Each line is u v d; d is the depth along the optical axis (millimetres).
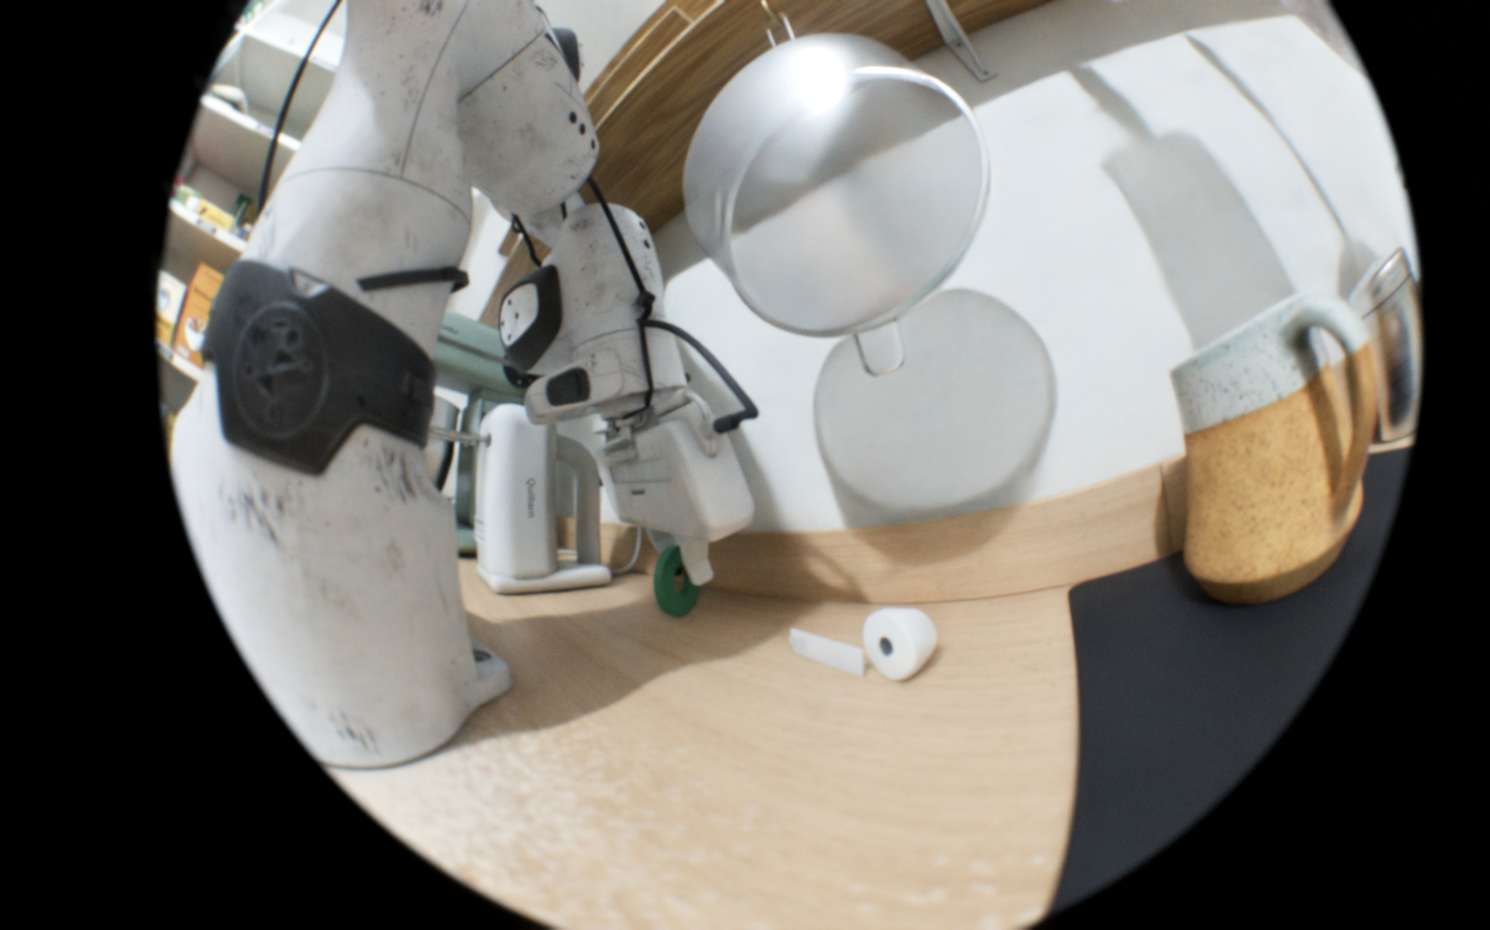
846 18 319
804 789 52
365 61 56
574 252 261
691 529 195
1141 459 162
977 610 168
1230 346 68
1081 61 236
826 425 316
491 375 461
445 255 110
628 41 719
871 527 248
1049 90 256
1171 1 155
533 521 258
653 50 552
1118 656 64
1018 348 236
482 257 932
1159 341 171
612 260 261
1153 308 177
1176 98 169
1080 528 163
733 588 300
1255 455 52
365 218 66
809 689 115
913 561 220
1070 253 225
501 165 177
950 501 235
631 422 423
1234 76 118
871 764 60
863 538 247
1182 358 157
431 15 72
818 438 317
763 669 138
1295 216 89
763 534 300
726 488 198
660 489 221
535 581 236
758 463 348
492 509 236
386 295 76
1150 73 186
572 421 647
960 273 278
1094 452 184
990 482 222
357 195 62
